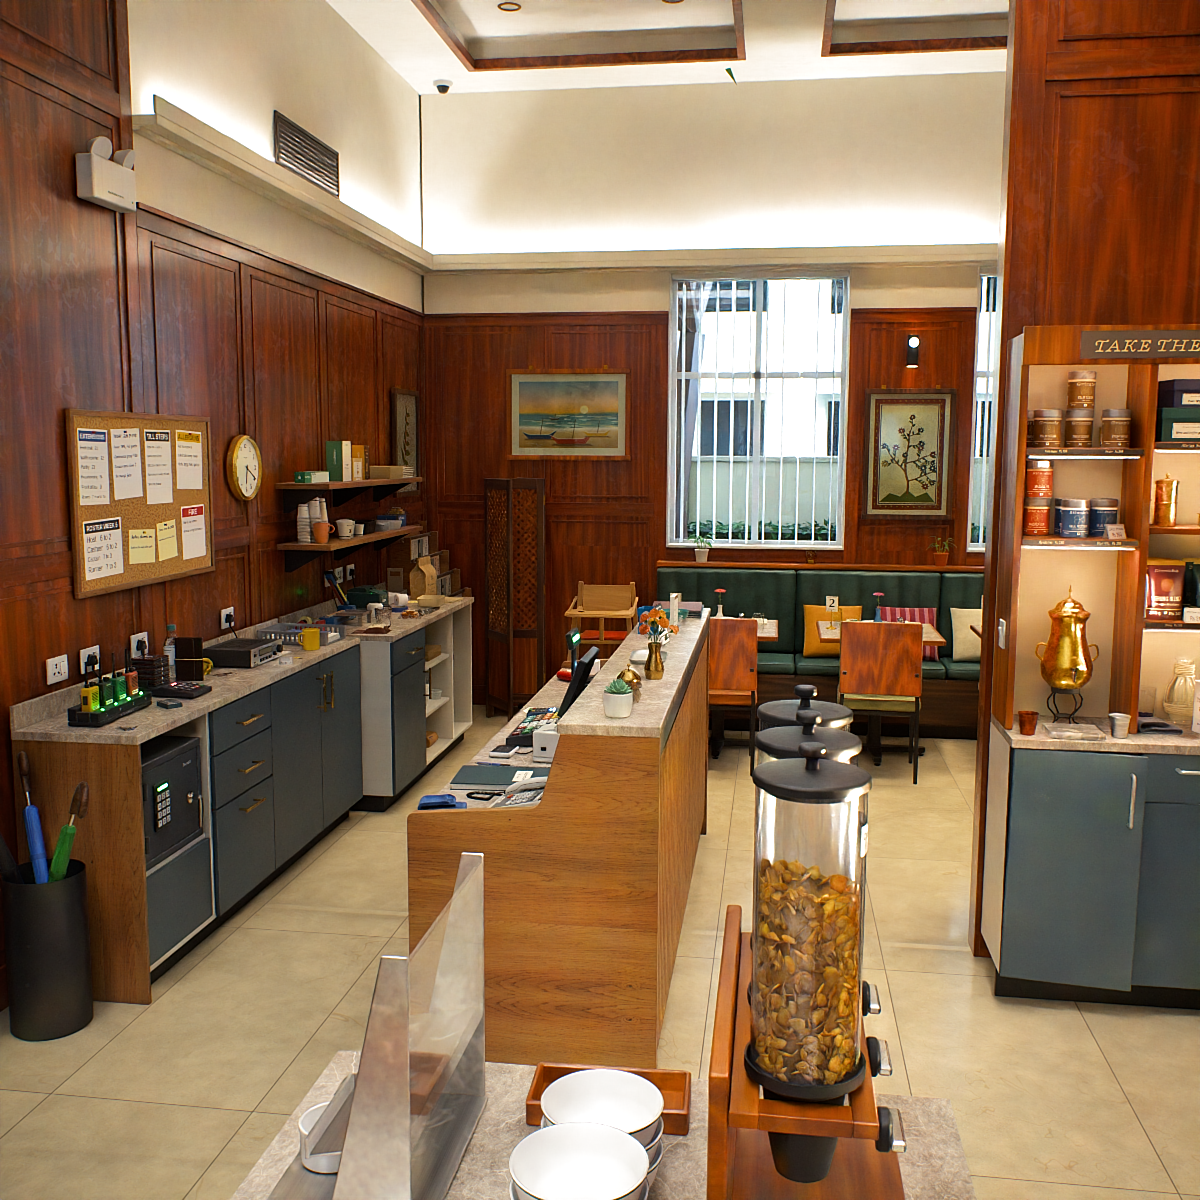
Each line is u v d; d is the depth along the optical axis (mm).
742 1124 1173
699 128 7883
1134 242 3967
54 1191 2931
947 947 4398
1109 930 3823
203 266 5133
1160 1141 3164
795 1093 1176
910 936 4497
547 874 3265
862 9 6965
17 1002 3666
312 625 5814
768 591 8002
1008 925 3897
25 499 3951
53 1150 3102
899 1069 3527
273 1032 3735
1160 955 3839
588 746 3205
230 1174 3002
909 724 7599
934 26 7172
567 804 3233
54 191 4071
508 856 3276
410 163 7961
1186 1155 3102
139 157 4607
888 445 7923
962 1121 3255
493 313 8202
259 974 4147
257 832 4717
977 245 7613
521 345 8224
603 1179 1325
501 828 3269
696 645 4599
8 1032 3727
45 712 4022
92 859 3879
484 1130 1605
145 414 4634
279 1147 1564
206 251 5157
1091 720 4082
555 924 3279
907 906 4794
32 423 3979
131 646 4597
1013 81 3949
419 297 8226
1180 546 4022
